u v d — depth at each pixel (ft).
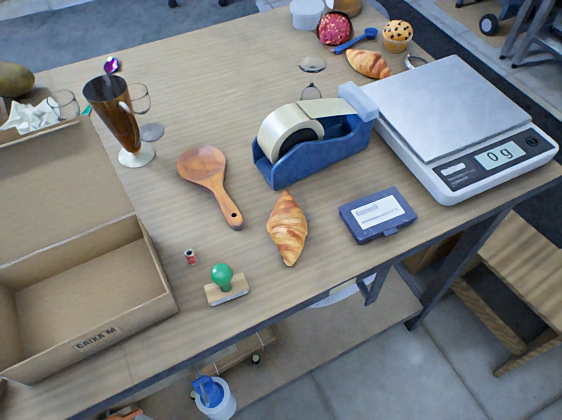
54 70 2.977
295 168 2.257
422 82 2.607
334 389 4.453
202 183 2.287
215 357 2.140
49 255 1.900
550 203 5.847
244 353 3.799
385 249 2.102
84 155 1.833
